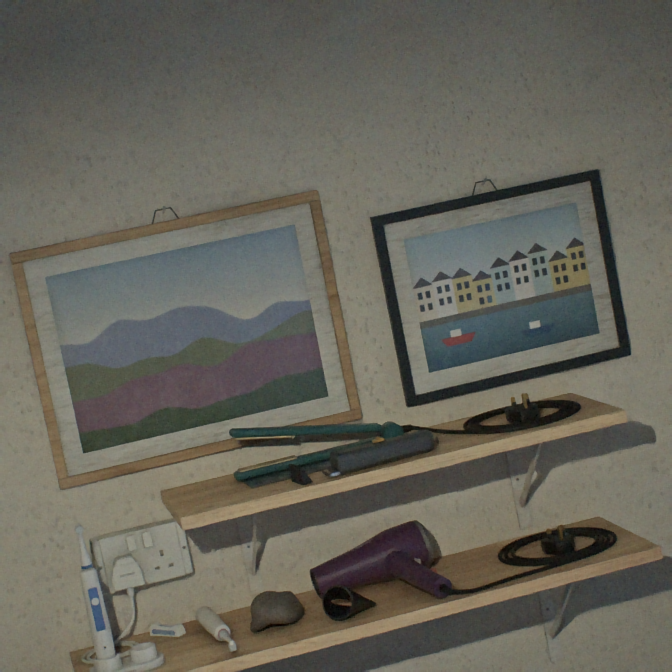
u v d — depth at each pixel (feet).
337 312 9.149
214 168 9.003
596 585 9.624
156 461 8.989
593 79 9.430
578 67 9.407
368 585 9.124
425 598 8.680
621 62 9.459
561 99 9.397
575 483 9.557
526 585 8.625
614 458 9.599
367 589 9.052
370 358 9.253
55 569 8.954
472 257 9.316
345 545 9.289
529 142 9.372
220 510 8.325
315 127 9.107
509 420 8.971
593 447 9.567
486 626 9.496
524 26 9.324
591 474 9.575
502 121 9.331
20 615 8.929
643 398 9.614
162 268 8.950
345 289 9.199
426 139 9.244
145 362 8.963
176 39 8.917
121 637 8.872
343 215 9.171
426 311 9.279
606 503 9.606
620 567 8.730
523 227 9.368
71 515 8.954
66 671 9.001
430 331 9.292
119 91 8.869
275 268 9.081
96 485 8.973
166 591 9.090
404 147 9.220
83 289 8.867
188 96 8.949
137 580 8.864
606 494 9.602
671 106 9.540
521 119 9.354
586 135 9.442
